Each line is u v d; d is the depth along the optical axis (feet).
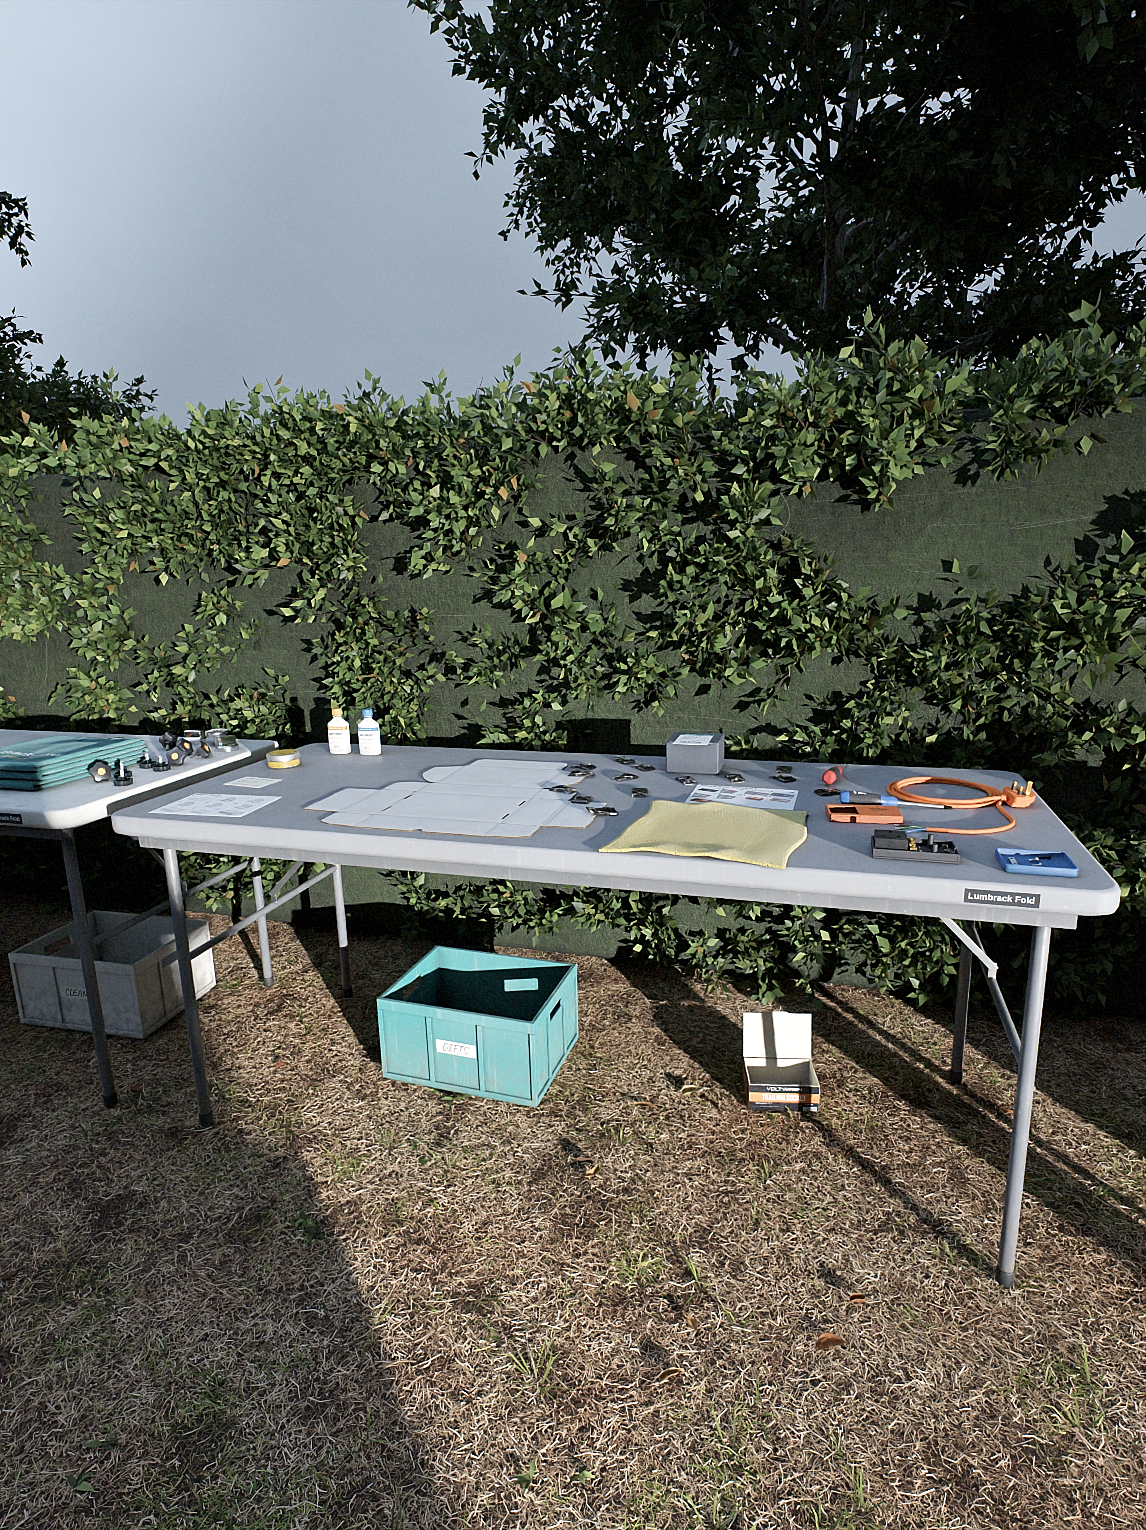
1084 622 6.208
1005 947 7.199
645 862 4.456
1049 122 28.979
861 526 6.864
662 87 38.135
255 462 8.152
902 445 6.140
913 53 28.595
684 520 7.257
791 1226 5.092
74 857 5.964
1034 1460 3.731
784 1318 4.469
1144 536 6.285
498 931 8.318
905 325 36.982
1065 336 6.347
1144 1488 3.611
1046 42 25.994
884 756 7.207
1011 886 3.954
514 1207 5.292
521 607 7.625
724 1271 4.781
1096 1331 4.350
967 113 28.653
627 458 7.286
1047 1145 5.725
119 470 8.679
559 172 45.019
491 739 7.837
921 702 7.026
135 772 6.690
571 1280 4.723
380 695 8.306
